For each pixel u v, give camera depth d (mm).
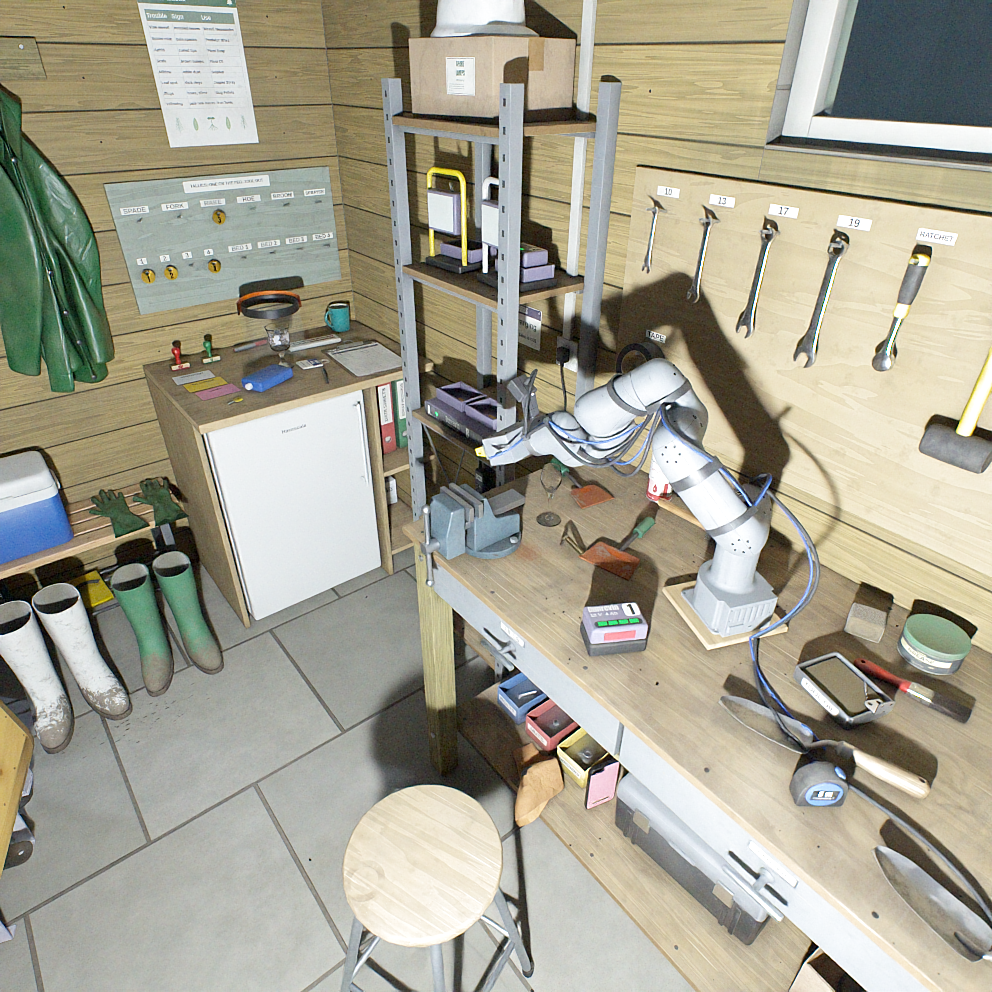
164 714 2249
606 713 1239
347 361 2486
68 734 2150
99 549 2649
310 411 2321
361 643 2531
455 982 1602
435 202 1758
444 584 1603
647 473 1833
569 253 1771
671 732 1124
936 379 1181
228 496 2265
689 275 1505
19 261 1982
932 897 897
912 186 1130
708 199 1407
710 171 1403
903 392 1232
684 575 1469
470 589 1441
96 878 1798
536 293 1653
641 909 1553
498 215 1482
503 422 1732
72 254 2139
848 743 1067
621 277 1684
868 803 1018
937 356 1168
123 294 2320
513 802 1992
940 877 926
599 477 1814
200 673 2401
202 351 2568
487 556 1506
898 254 1163
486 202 1612
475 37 1415
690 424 1110
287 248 2584
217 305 2530
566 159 1695
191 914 1724
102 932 1687
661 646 1289
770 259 1345
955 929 867
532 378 1279
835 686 1178
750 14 1239
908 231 1139
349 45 2267
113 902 1747
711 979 1436
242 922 1709
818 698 1171
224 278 2488
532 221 1865
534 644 1305
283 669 2420
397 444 2777
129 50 2048
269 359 2508
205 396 2222
